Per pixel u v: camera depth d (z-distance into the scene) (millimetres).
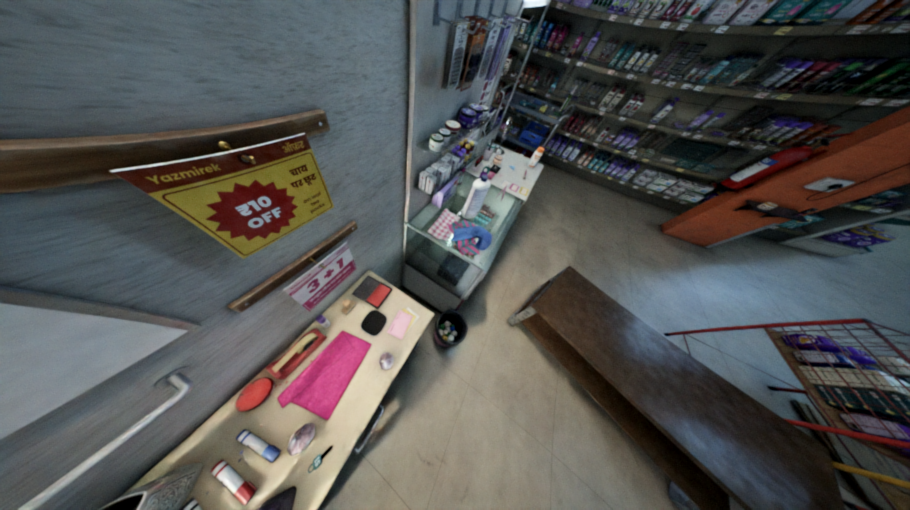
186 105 297
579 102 3070
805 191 2370
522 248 2358
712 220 2724
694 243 2944
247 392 649
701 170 3024
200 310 442
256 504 573
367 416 675
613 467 1389
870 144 2136
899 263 3212
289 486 589
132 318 366
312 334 730
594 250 2560
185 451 606
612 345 1370
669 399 1254
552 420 1442
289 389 676
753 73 2736
